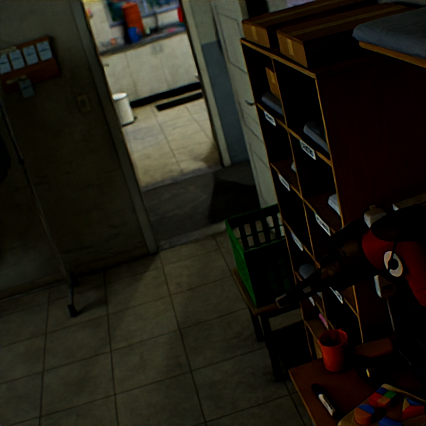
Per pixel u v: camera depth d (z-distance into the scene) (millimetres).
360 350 1715
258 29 1980
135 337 3554
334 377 1686
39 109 3971
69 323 3875
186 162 6049
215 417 2796
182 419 2837
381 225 1087
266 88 2311
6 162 3768
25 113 3963
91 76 3956
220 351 3238
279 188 2464
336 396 1617
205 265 4115
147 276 4179
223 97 5437
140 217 4343
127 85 8451
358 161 1612
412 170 1650
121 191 4264
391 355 1686
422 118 1601
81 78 3949
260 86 2304
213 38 5239
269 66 2211
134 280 4174
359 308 1778
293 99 1933
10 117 3955
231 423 2734
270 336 2808
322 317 2643
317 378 1701
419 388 1557
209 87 5373
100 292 4140
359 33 1396
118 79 8401
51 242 3943
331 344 1750
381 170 1633
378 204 1668
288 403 2757
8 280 4349
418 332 1527
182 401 2953
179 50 8404
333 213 1898
